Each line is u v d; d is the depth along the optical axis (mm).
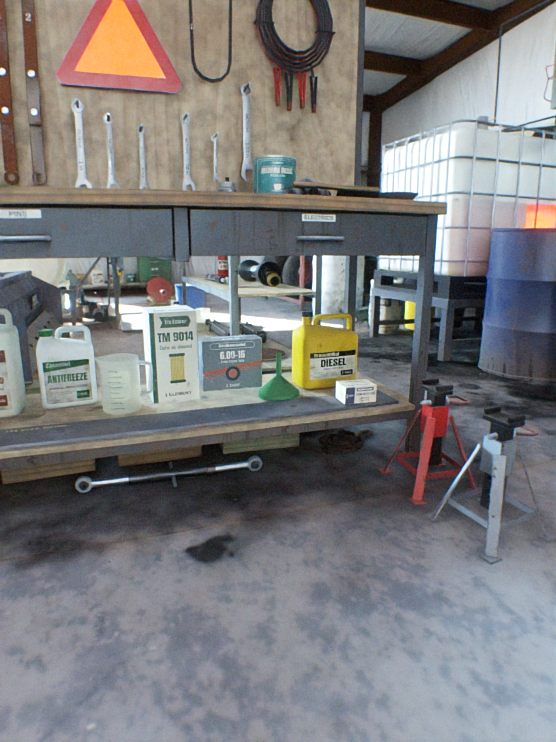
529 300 2696
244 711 777
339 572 1131
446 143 3062
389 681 833
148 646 910
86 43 1557
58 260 4170
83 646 905
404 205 1493
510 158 3086
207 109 1753
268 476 1616
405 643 918
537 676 831
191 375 1759
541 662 861
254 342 1893
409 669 857
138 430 1445
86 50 1561
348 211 1477
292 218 1417
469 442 1894
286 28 1772
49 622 963
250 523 1338
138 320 5027
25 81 1546
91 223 1246
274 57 1730
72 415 1607
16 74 1532
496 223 3168
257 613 1001
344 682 833
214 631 951
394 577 1112
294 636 939
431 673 847
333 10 1810
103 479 1512
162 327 1679
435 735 730
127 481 1529
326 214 1448
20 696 791
